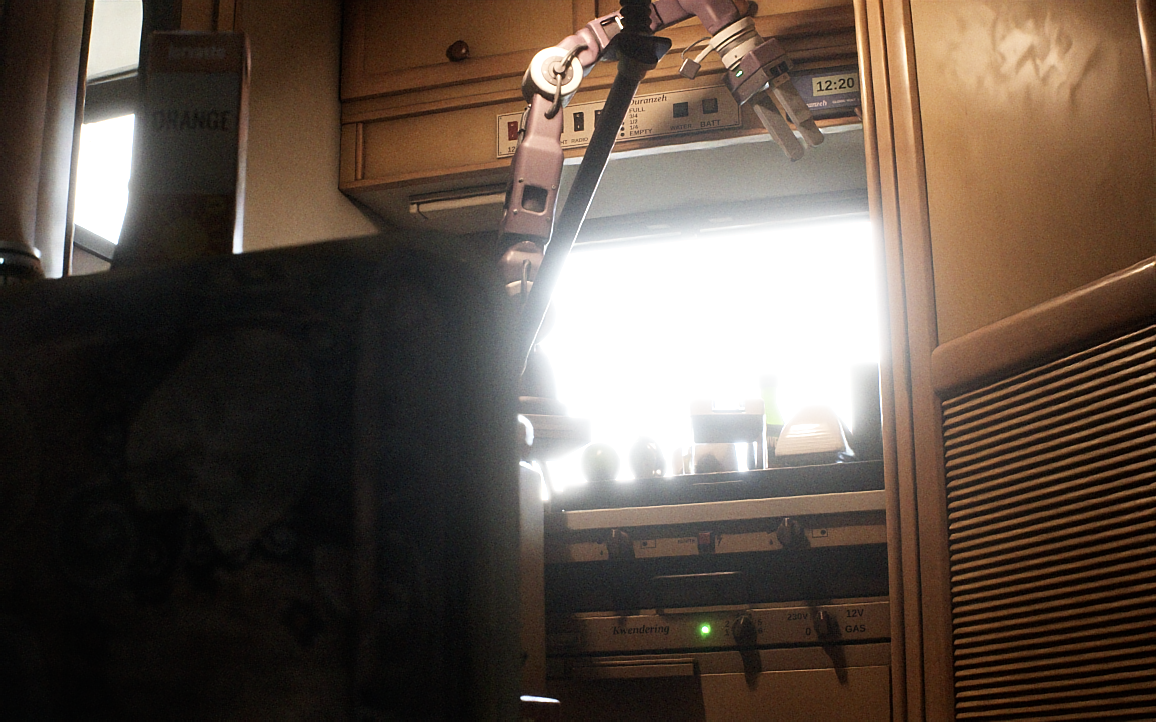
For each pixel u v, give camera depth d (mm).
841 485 2195
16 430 756
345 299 738
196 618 709
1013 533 1768
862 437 2362
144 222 983
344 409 720
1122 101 1641
